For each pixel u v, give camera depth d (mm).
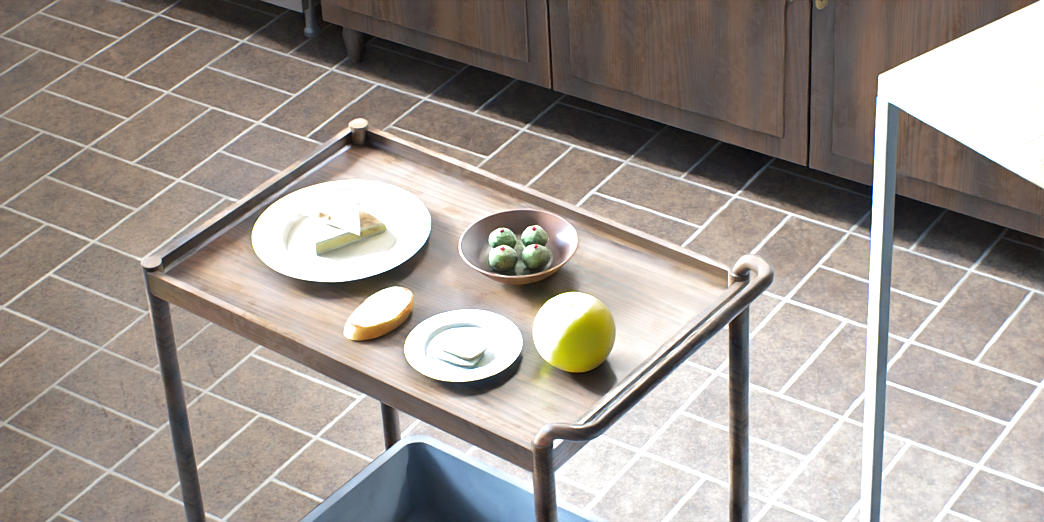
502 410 3057
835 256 4646
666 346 3116
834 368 4350
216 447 4251
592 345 3065
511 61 5015
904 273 4587
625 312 3221
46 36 5553
